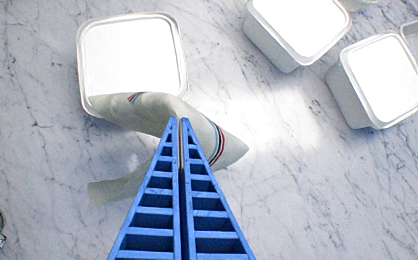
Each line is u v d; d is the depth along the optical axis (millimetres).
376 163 637
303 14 566
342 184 617
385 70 572
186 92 515
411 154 655
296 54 545
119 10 616
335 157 625
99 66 491
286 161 608
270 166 601
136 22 515
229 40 638
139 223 136
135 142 572
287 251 576
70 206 534
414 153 657
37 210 524
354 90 555
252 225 575
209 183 155
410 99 570
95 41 498
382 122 546
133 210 129
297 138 620
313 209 598
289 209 591
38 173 536
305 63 559
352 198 615
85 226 532
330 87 645
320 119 636
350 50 563
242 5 659
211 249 136
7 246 504
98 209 541
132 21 514
